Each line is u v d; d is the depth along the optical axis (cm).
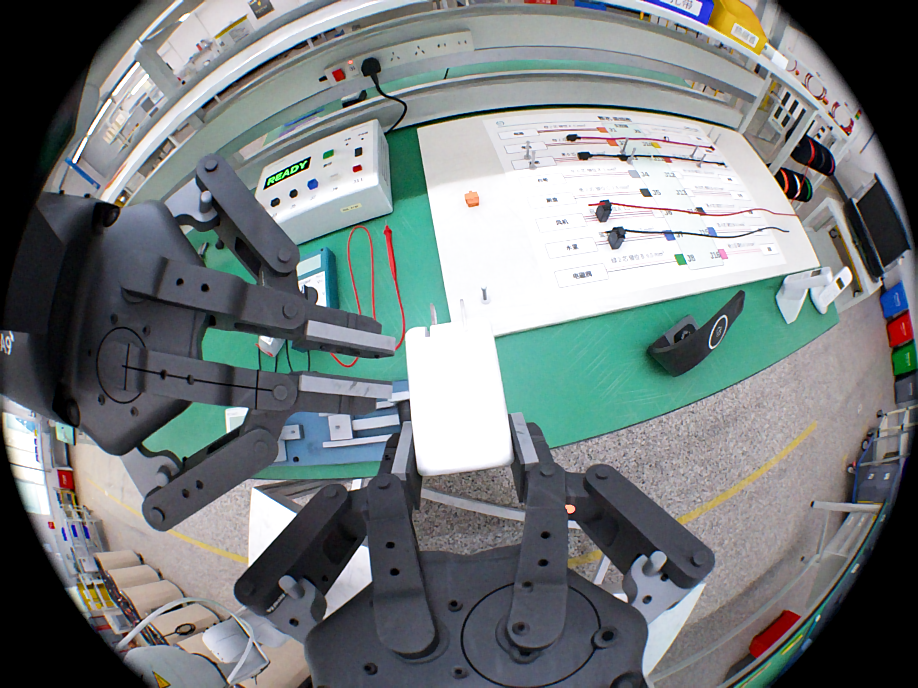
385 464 11.3
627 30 32.9
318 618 5.3
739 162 51.0
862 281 48.2
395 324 51.7
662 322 45.7
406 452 11.4
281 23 26.1
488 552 6.9
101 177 286.8
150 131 28.3
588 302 46.8
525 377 46.7
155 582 90.8
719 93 171.3
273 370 52.8
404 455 11.2
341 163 51.6
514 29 37.6
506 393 46.5
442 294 51.9
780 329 40.4
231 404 7.2
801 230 42.8
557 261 49.3
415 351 12.9
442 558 6.8
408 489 10.4
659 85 54.8
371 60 38.2
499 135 59.1
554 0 195.1
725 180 49.8
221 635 17.8
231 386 7.2
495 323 47.9
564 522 6.9
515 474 11.7
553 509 7.4
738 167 50.5
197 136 40.3
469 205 53.4
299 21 23.4
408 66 45.8
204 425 52.2
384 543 6.7
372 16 193.5
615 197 51.3
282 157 61.0
